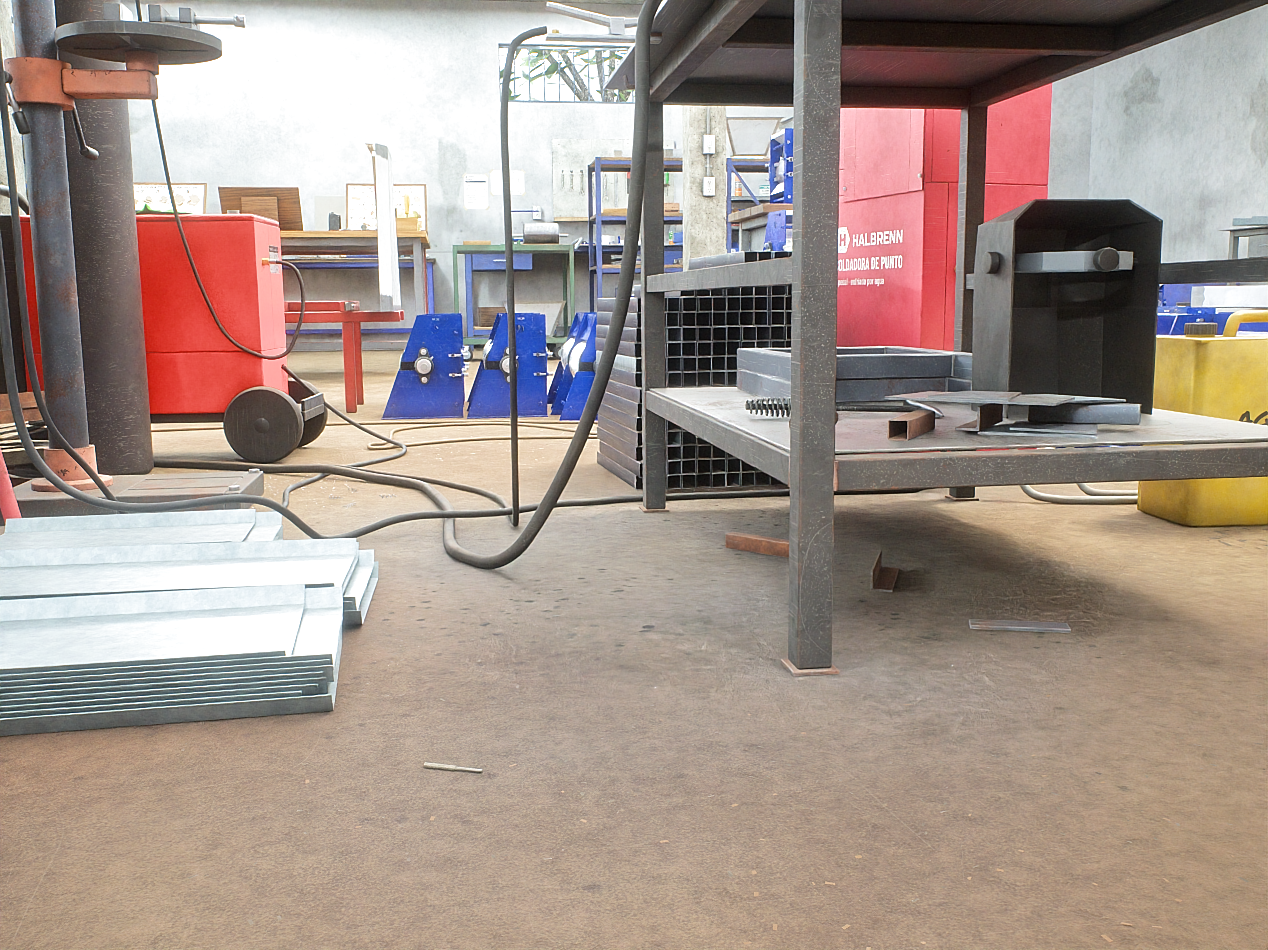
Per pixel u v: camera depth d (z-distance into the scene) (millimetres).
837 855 884
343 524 2231
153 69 2294
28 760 1085
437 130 10436
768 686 1272
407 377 4251
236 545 1740
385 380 6386
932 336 2563
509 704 1223
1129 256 1636
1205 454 1348
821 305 1253
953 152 2518
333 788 1016
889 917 795
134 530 1989
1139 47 1770
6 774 1053
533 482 2726
